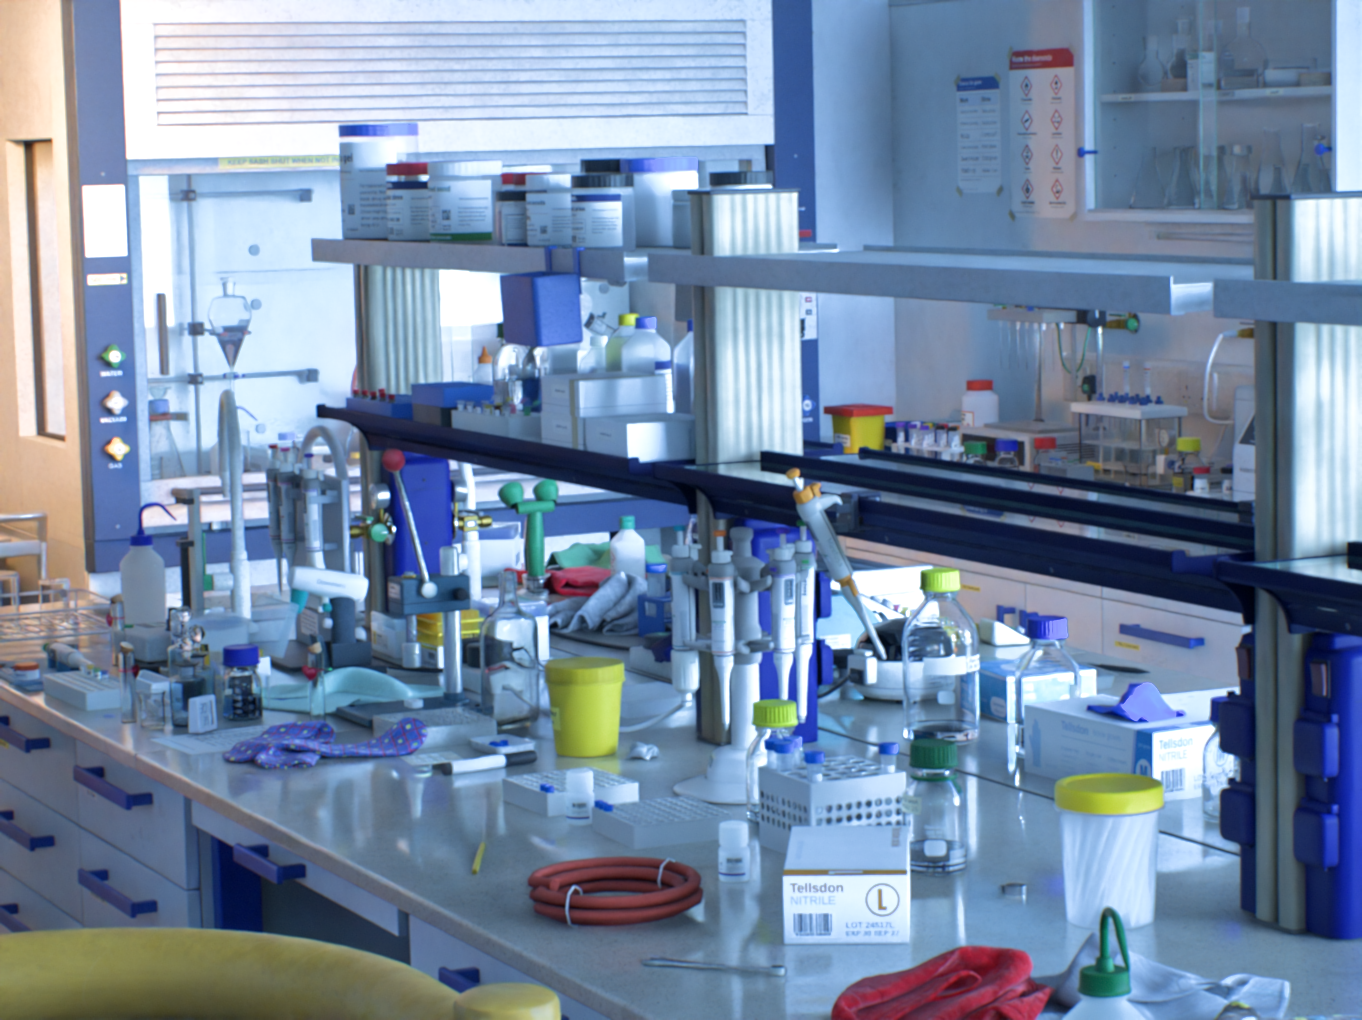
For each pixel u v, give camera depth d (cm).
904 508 374.6
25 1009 277.2
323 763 435.0
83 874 472.1
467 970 351.4
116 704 482.5
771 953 327.9
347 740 451.6
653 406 458.9
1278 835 333.2
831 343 894.5
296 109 736.9
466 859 374.4
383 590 551.6
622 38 763.1
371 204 527.6
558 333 446.3
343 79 733.2
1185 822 385.3
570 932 338.6
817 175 888.0
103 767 473.1
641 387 457.8
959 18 861.6
